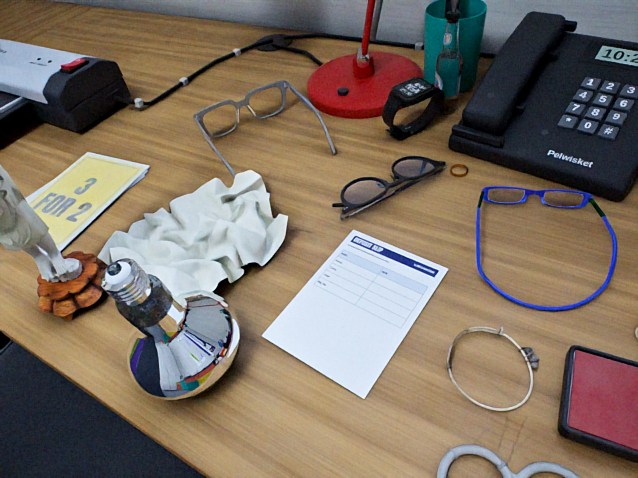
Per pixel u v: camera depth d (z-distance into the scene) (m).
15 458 0.627
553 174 0.473
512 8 0.642
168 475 0.584
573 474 0.289
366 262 0.435
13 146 0.679
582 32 0.618
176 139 0.634
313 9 0.808
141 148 0.630
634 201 0.448
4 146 0.682
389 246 0.446
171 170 0.584
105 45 0.912
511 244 0.430
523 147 0.491
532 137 0.493
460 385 0.343
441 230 0.454
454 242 0.441
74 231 0.518
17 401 0.675
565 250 0.418
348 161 0.550
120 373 0.388
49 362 0.405
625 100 0.477
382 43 0.752
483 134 0.501
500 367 0.349
